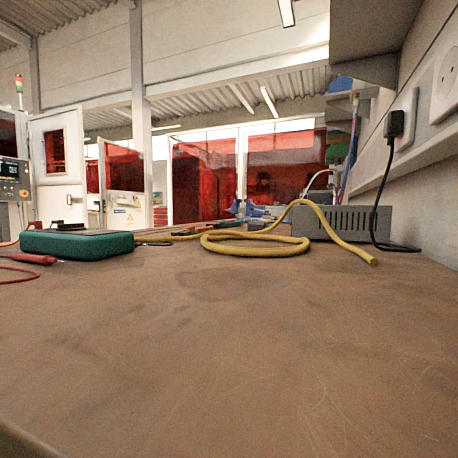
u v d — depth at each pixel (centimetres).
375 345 13.1
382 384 10.2
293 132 307.8
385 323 15.6
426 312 17.3
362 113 109.4
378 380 10.4
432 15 45.4
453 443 7.6
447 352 12.5
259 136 325.2
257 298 19.7
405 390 9.8
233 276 25.9
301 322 15.6
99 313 16.7
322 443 7.6
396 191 62.4
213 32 467.8
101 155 408.4
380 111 86.2
